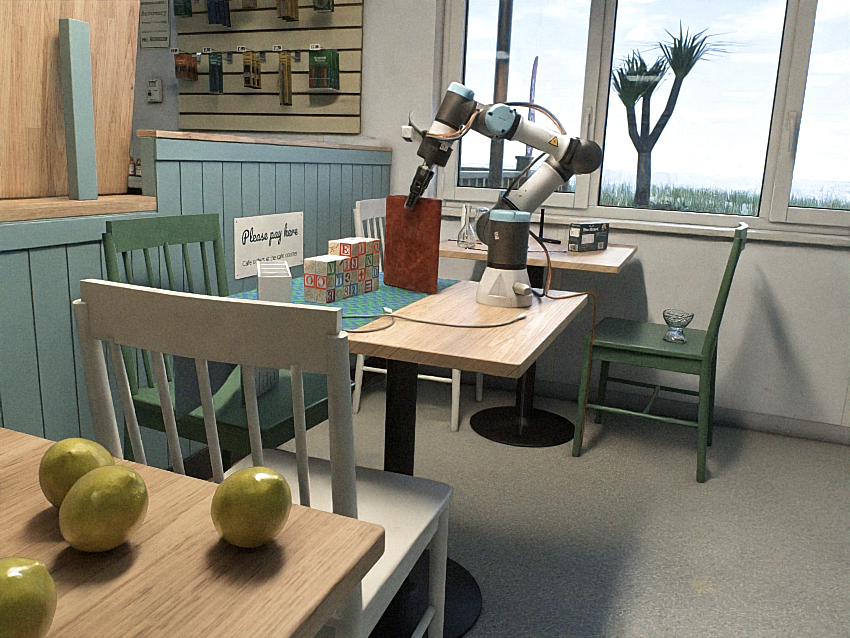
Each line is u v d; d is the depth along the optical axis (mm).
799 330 2765
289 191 2512
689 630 1609
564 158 1530
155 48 3656
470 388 3286
